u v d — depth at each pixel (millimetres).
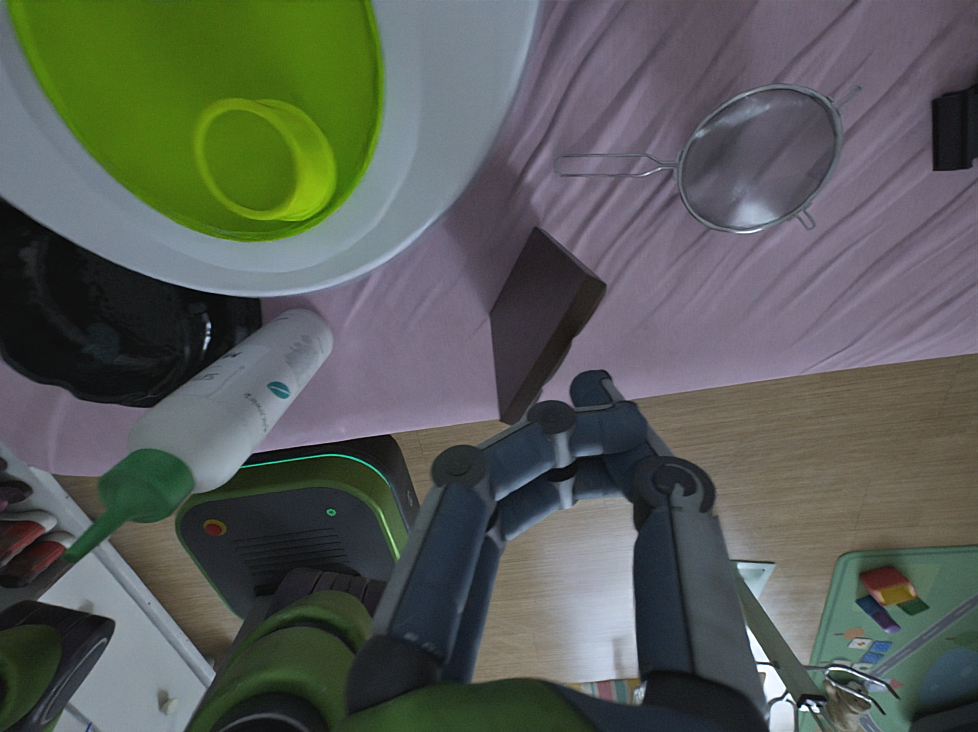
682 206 278
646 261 294
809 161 239
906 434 1024
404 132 141
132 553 1280
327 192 145
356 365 338
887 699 1524
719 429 1031
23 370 284
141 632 1263
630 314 313
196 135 119
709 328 317
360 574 917
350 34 127
